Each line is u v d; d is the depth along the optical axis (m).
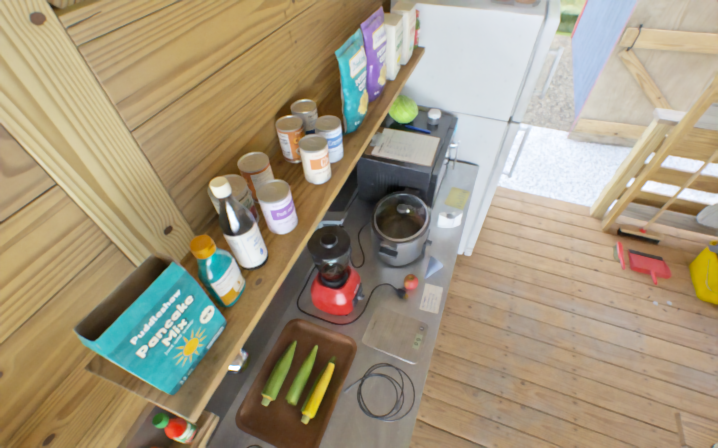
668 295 2.412
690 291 2.431
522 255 2.654
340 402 1.152
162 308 0.498
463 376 2.071
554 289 2.455
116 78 0.540
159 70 0.605
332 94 1.255
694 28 2.686
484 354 2.157
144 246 0.673
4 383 0.504
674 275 2.519
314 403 1.107
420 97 1.804
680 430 1.508
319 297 1.301
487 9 1.423
